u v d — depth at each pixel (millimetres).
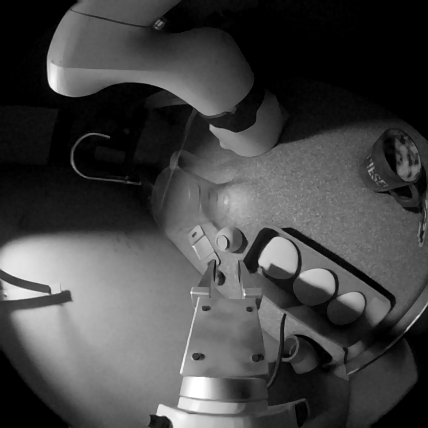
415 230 82
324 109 177
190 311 254
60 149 511
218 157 329
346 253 177
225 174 319
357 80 460
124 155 797
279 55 849
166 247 415
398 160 86
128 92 877
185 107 438
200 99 130
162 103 509
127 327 156
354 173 164
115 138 764
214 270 186
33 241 122
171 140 722
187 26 603
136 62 59
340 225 185
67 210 274
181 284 314
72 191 356
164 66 74
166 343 167
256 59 1021
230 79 106
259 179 272
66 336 69
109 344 112
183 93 119
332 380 115
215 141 333
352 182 168
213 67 87
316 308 198
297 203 230
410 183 57
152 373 107
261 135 216
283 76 210
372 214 147
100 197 445
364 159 131
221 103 138
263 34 529
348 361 121
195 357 65
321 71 655
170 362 137
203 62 79
